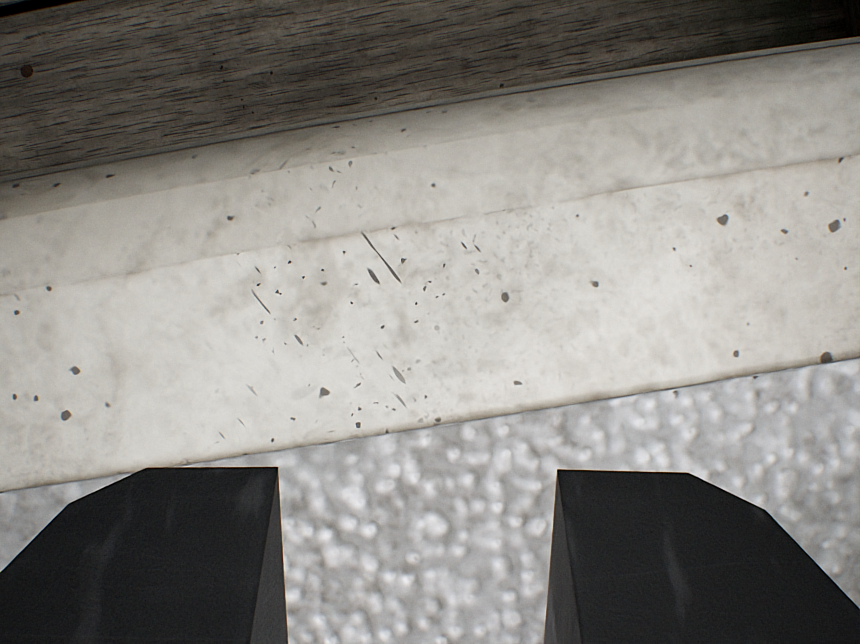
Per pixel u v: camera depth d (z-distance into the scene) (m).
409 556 0.274
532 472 0.271
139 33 0.831
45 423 0.270
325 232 0.262
